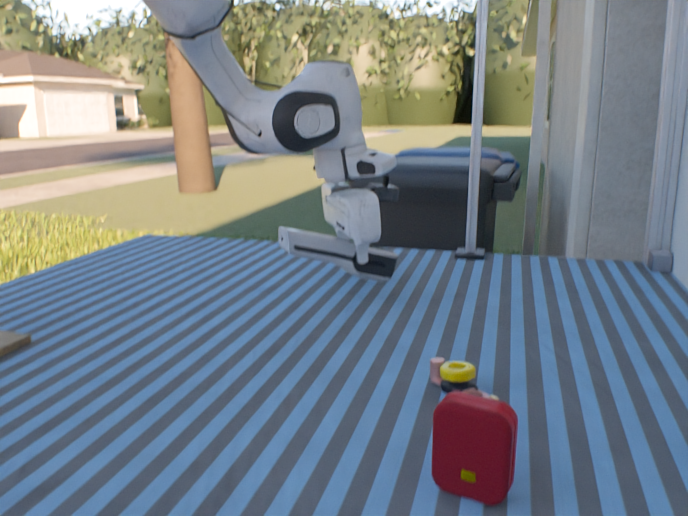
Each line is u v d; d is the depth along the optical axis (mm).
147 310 925
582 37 1705
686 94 1063
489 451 445
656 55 1228
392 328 838
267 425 583
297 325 853
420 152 2490
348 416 598
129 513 454
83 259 1253
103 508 459
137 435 566
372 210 886
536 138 2904
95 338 812
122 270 1162
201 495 477
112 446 547
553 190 2448
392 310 914
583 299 961
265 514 454
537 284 1046
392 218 1921
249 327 847
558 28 2677
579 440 552
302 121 831
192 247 1356
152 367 718
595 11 1255
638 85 1252
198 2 715
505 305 934
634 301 949
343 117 886
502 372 696
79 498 471
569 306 928
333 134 870
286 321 869
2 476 497
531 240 3030
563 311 905
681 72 1057
